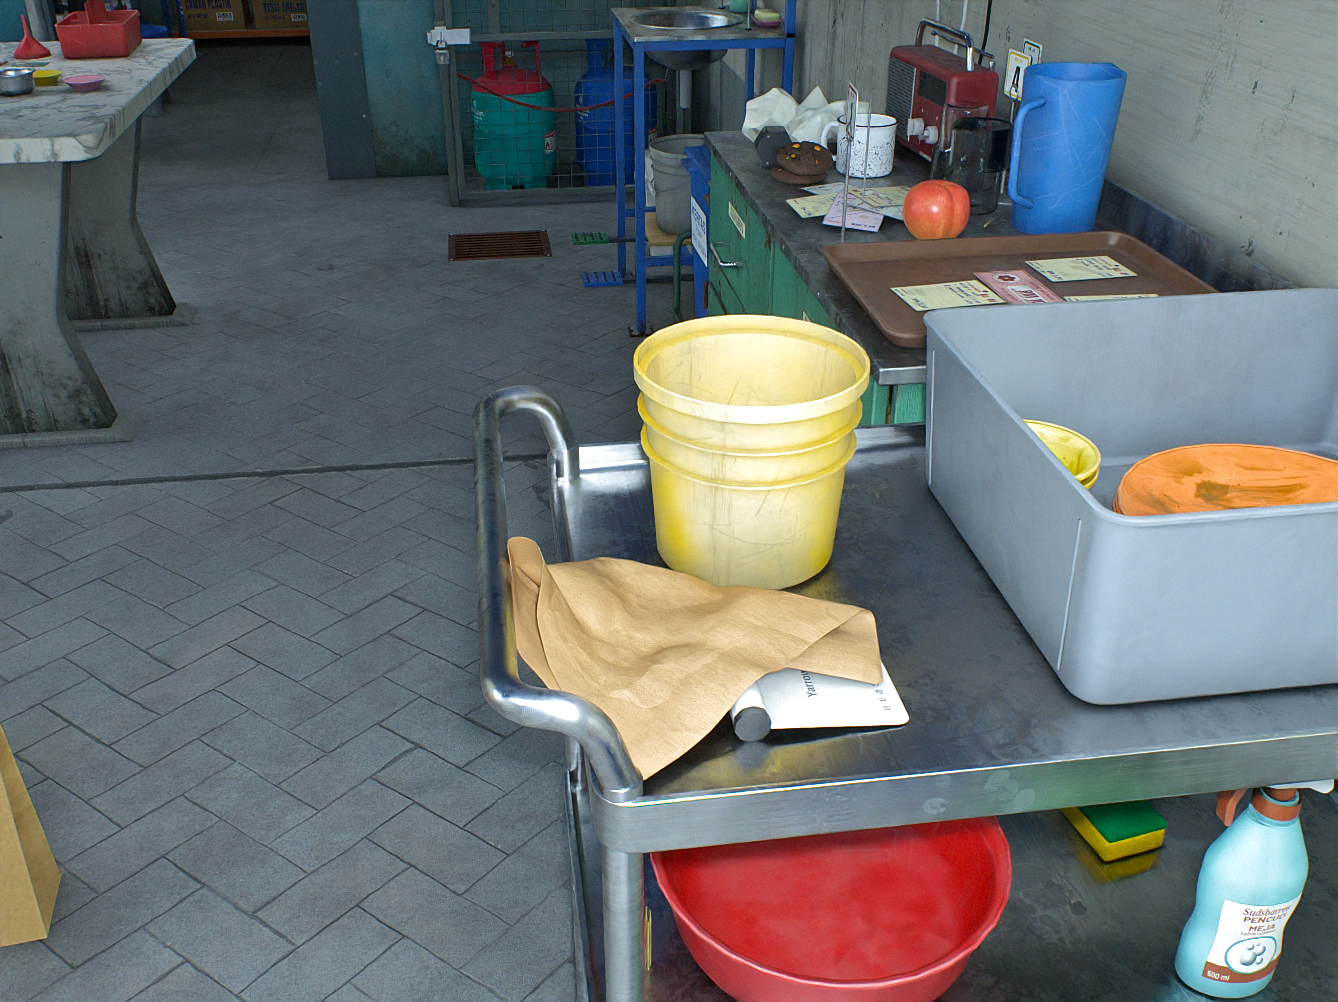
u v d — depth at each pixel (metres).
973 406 0.915
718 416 0.831
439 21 4.388
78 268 3.584
